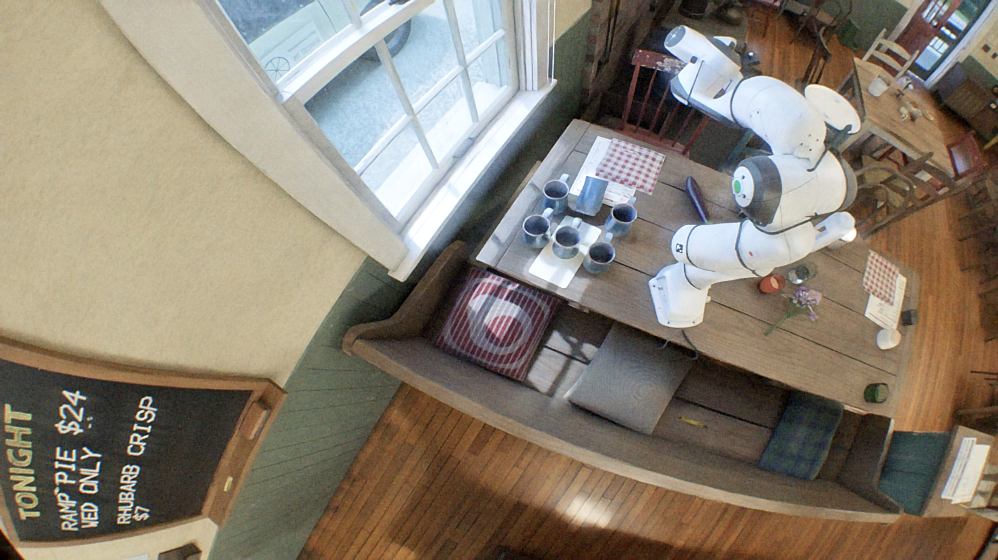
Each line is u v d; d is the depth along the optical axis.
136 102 0.252
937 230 1.966
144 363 0.369
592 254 1.123
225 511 0.519
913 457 0.728
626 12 1.828
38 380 0.148
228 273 0.522
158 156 0.319
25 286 0.148
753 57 0.740
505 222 1.198
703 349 1.013
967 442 0.534
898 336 0.914
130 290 0.330
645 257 1.141
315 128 0.629
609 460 0.758
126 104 0.239
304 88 0.551
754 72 2.602
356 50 0.607
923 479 0.601
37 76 0.099
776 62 2.700
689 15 1.796
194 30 0.263
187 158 0.366
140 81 0.243
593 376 1.197
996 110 1.926
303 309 0.772
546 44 1.221
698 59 0.687
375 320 1.146
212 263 0.480
